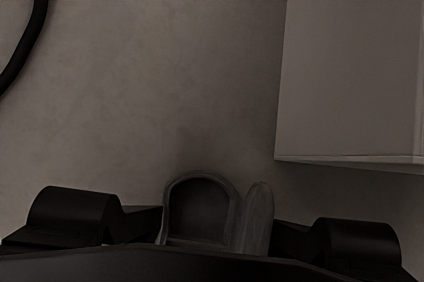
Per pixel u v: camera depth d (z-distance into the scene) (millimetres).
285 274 70
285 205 207
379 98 116
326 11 160
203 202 199
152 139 197
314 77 165
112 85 195
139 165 195
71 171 190
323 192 210
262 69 208
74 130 191
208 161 201
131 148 195
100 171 192
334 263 106
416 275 217
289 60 198
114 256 70
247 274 70
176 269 70
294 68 190
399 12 110
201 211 198
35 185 187
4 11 188
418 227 219
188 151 200
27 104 188
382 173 217
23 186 186
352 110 131
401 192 218
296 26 193
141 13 199
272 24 210
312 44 171
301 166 209
